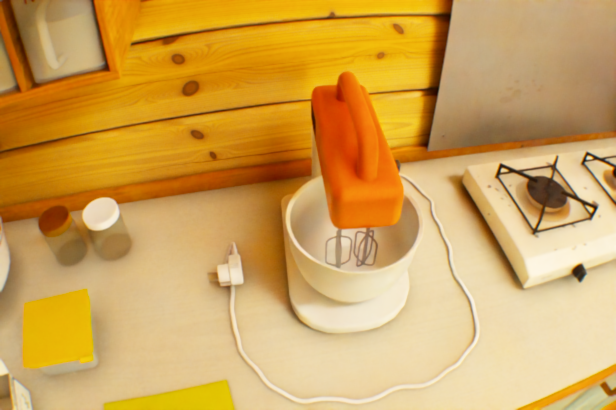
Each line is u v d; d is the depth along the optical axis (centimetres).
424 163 98.2
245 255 80.7
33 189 83.5
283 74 78.8
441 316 71.0
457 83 83.4
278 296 74.5
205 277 77.2
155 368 64.6
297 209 69.5
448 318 70.7
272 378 64.0
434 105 90.1
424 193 90.6
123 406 59.3
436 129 90.9
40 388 60.2
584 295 72.0
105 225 73.4
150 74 73.0
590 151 92.6
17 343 65.6
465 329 69.0
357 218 55.3
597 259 73.1
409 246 68.7
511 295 73.2
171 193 90.9
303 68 78.7
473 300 72.3
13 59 42.0
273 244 82.5
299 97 82.9
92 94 72.7
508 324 69.1
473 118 90.6
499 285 74.8
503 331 68.2
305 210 72.3
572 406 85.9
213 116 82.5
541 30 77.2
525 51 80.4
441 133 91.9
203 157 88.0
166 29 68.0
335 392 62.3
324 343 68.2
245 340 68.6
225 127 84.2
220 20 69.1
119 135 80.1
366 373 64.4
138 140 81.9
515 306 71.5
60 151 79.1
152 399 60.5
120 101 75.2
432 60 82.2
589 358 62.8
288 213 65.5
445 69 80.6
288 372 64.7
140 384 62.5
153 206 89.5
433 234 83.7
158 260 79.8
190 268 78.6
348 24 74.1
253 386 63.0
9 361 62.9
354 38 76.2
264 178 93.3
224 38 71.5
